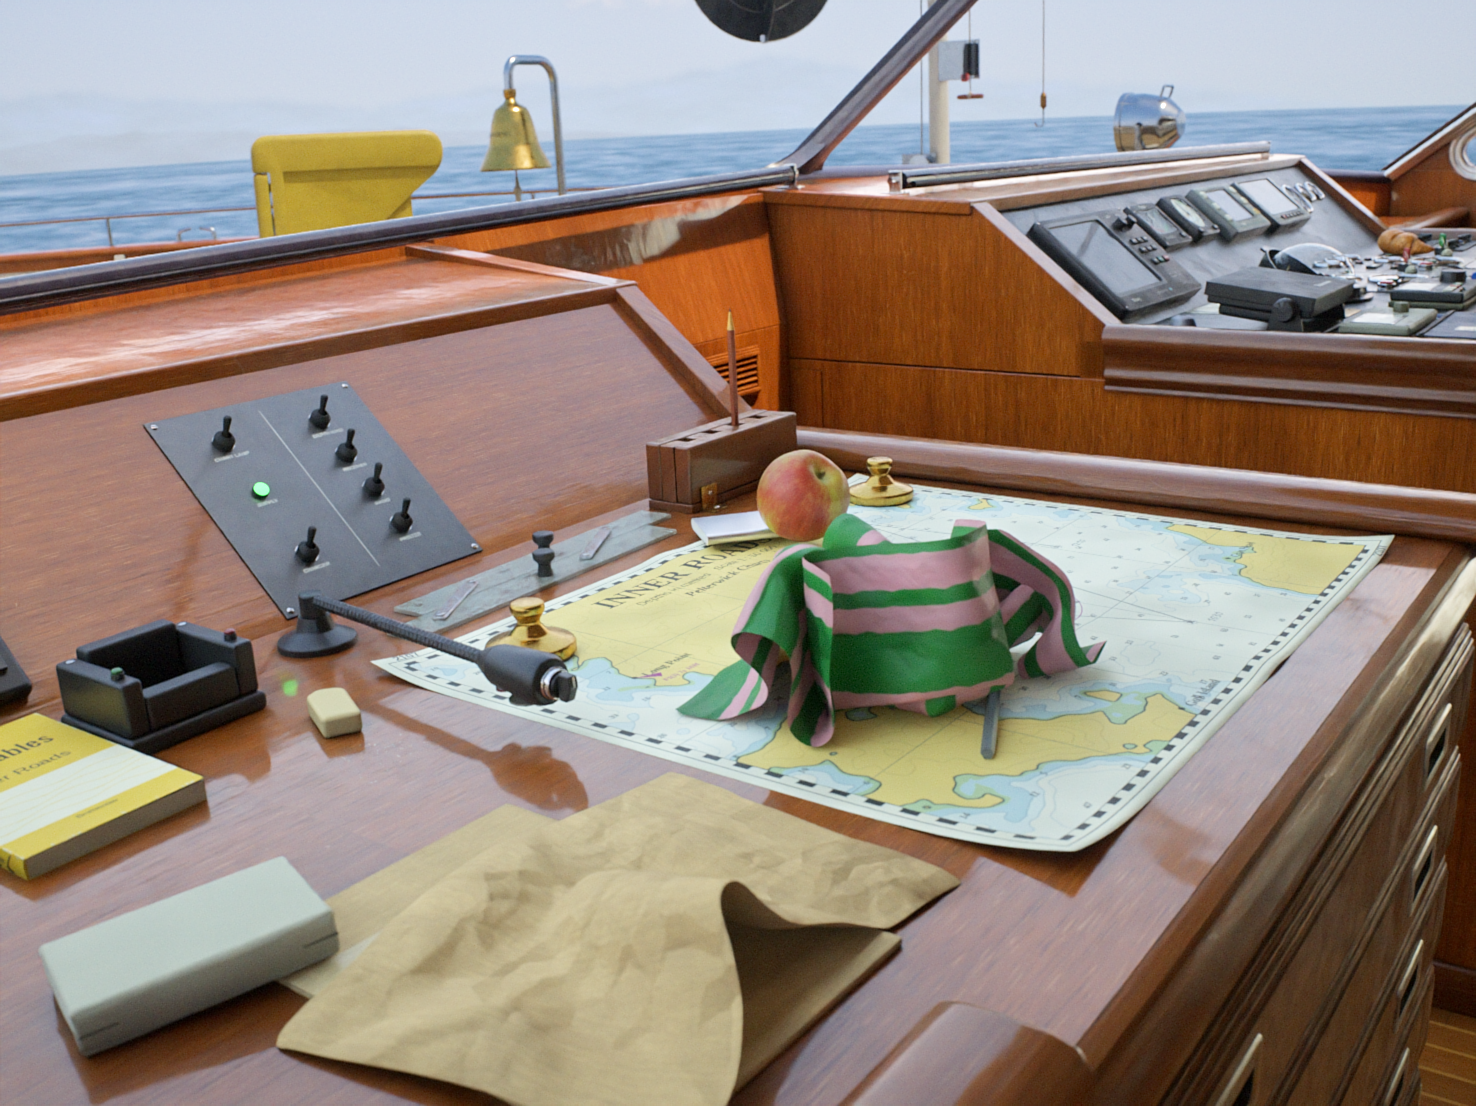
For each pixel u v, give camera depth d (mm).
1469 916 1919
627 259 2031
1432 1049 1882
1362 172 4233
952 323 2160
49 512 994
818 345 2315
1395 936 983
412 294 1492
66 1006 547
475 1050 520
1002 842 670
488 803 746
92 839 711
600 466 1351
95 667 840
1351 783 769
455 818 731
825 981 569
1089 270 2144
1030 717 819
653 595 1070
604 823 703
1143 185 2628
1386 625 933
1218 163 3101
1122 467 1263
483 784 769
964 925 611
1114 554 1113
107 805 734
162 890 671
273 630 1029
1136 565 1083
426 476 1219
